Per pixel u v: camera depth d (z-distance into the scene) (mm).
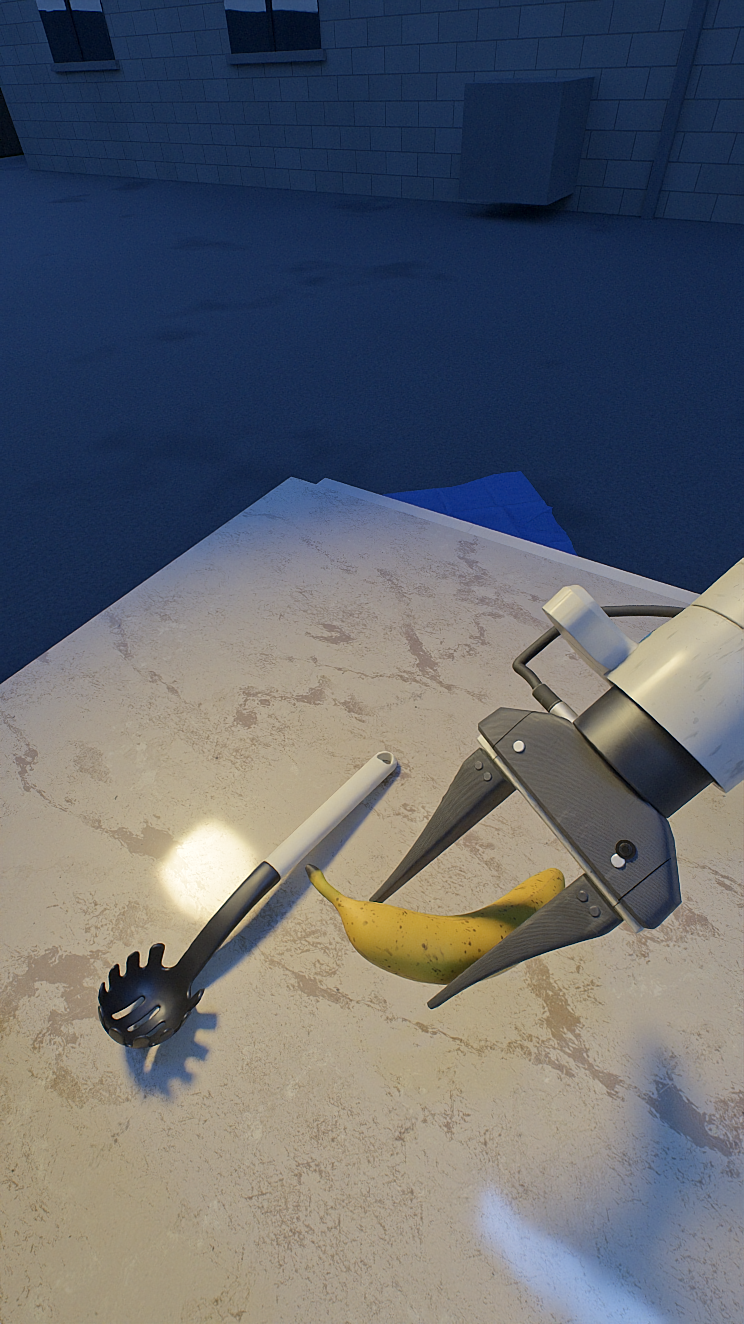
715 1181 382
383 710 661
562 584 800
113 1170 397
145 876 538
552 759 286
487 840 549
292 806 582
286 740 638
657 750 256
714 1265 356
